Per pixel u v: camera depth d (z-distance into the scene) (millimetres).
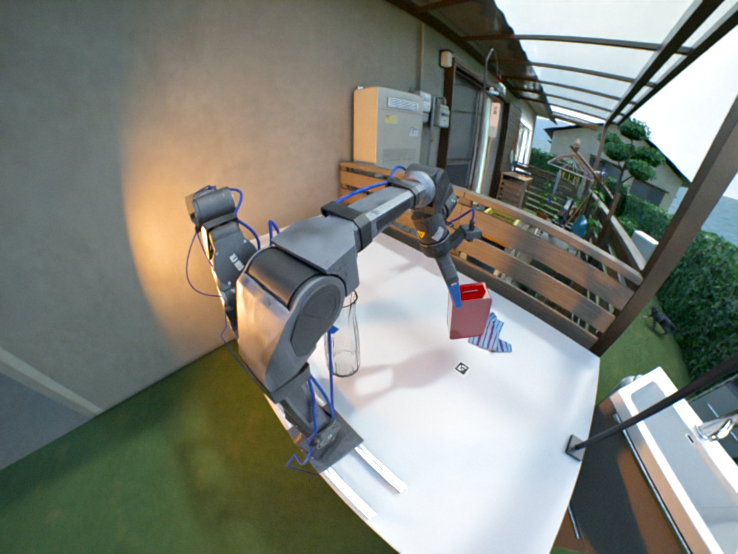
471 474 345
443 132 1979
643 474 184
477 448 395
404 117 1309
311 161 1306
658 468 161
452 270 388
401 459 390
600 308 593
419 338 674
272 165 1141
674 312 1369
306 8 640
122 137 465
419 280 904
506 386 523
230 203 250
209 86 638
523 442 384
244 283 176
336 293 181
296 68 872
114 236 616
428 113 1761
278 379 178
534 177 3636
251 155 1018
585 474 353
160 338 1005
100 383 677
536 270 786
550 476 294
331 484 337
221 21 460
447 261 397
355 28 883
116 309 720
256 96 838
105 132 396
